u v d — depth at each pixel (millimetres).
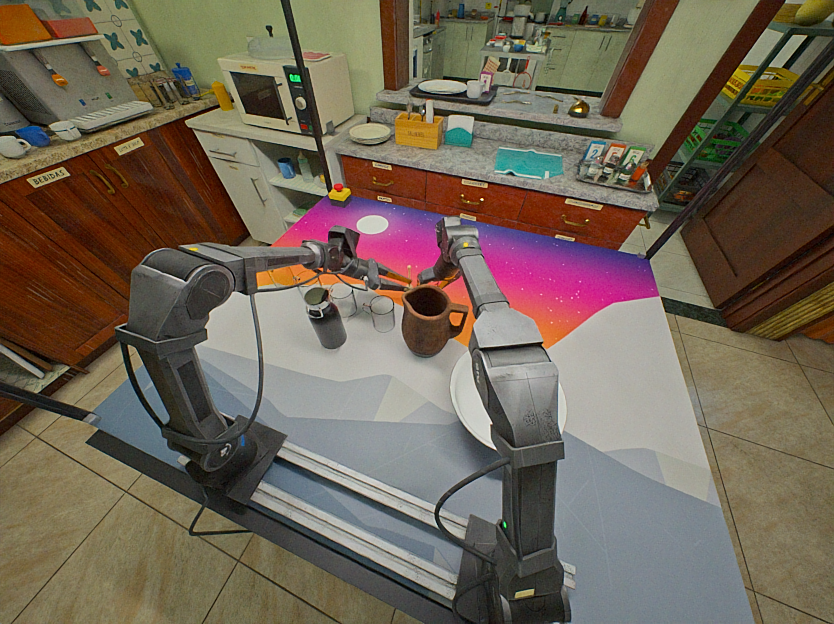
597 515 518
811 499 1151
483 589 426
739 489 1171
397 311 823
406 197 1391
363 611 936
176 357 334
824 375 1511
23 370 1364
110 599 948
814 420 1357
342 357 723
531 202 1176
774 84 1701
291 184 1566
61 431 1287
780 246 1498
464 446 591
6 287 1128
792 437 1306
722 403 1406
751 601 962
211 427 408
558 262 970
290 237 1043
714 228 1990
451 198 1296
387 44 1267
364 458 574
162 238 1598
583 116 1160
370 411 635
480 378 321
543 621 315
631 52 1023
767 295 1536
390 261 964
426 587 435
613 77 1155
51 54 1150
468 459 575
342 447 587
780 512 1122
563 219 1155
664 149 1189
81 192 1249
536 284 900
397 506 499
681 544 493
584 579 463
